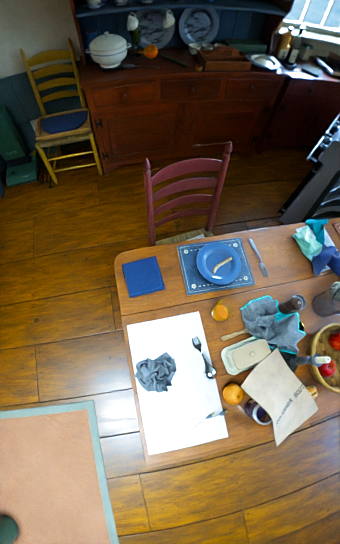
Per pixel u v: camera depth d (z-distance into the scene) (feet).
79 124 5.585
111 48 3.861
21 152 6.277
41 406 4.701
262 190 6.717
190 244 3.283
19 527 3.729
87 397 4.787
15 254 5.998
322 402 2.531
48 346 5.164
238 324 2.896
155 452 2.389
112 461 4.330
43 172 7.026
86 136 5.514
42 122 5.762
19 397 4.757
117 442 4.470
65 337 5.239
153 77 4.367
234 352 2.574
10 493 3.993
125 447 4.434
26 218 6.404
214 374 2.551
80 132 5.514
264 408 2.204
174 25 4.385
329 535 3.560
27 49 4.332
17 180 6.678
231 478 4.178
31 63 4.573
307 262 3.197
